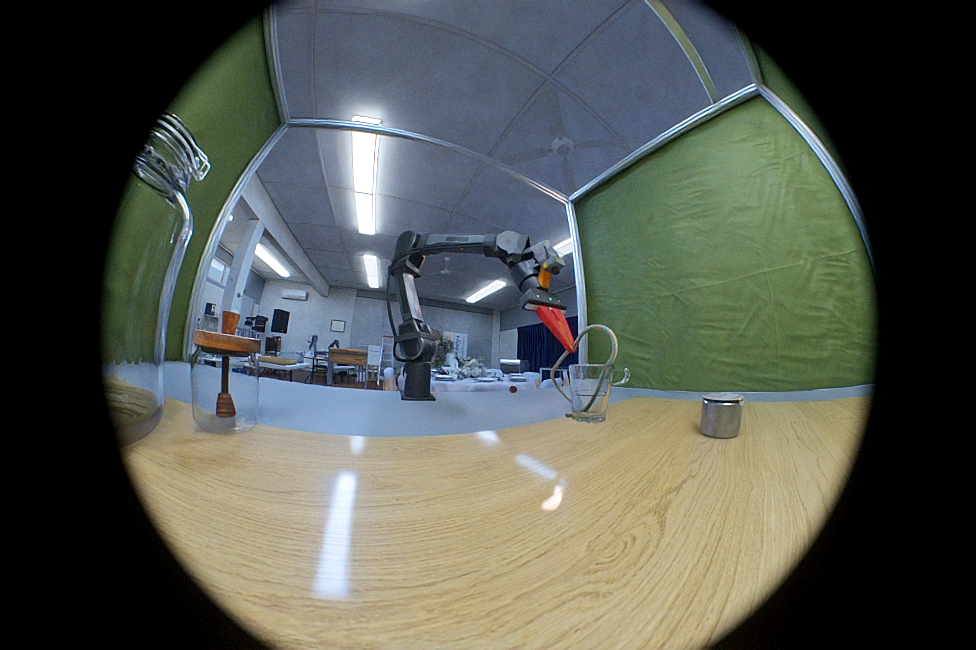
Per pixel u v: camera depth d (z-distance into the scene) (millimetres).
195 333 73
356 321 6805
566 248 3789
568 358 5752
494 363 9389
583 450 191
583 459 170
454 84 1050
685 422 213
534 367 7074
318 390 363
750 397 227
